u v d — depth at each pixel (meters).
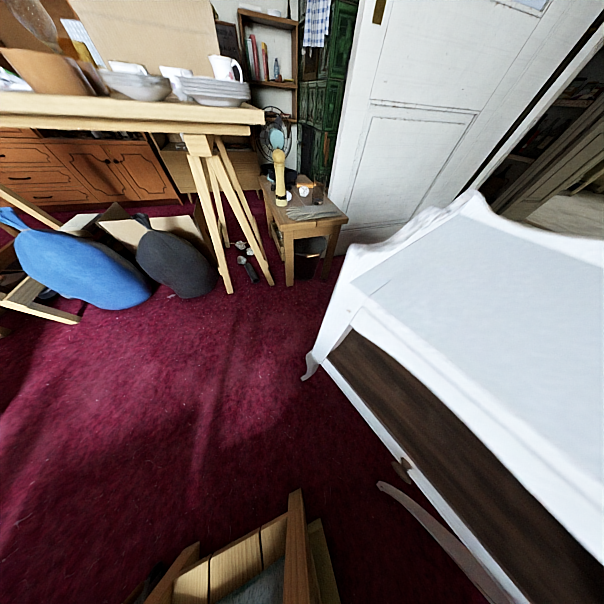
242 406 0.627
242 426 0.590
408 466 0.214
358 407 0.273
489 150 0.988
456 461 0.199
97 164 1.259
